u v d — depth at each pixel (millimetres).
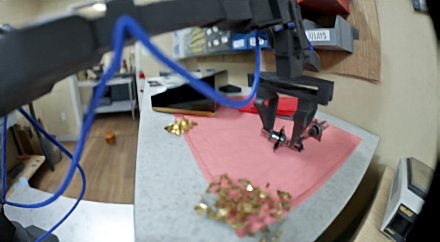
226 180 177
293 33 164
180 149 263
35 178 1034
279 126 315
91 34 69
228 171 194
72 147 1804
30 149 1206
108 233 219
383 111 141
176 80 1072
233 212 126
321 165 157
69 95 1861
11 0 769
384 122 135
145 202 148
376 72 155
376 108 166
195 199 152
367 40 164
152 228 114
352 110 253
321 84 132
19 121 1179
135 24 76
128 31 79
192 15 96
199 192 163
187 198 155
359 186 181
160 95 446
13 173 729
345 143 183
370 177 150
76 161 92
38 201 238
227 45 784
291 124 316
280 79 181
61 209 246
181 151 257
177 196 158
